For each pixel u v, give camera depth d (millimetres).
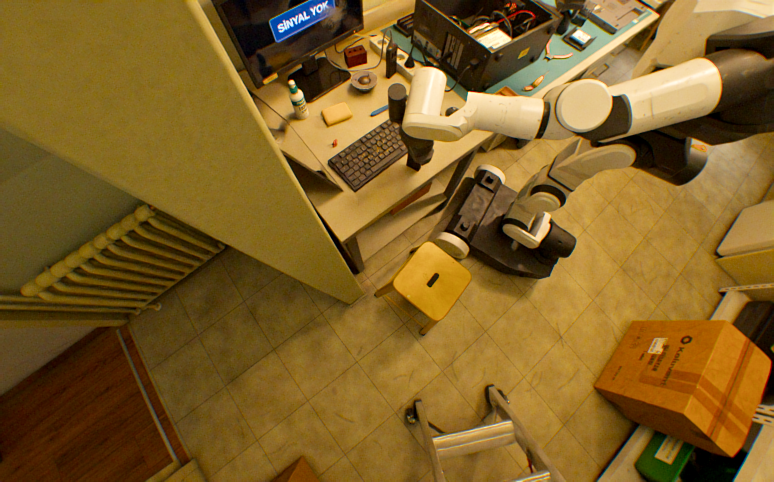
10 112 89
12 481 1150
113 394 1309
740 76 314
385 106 909
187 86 129
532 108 421
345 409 1335
